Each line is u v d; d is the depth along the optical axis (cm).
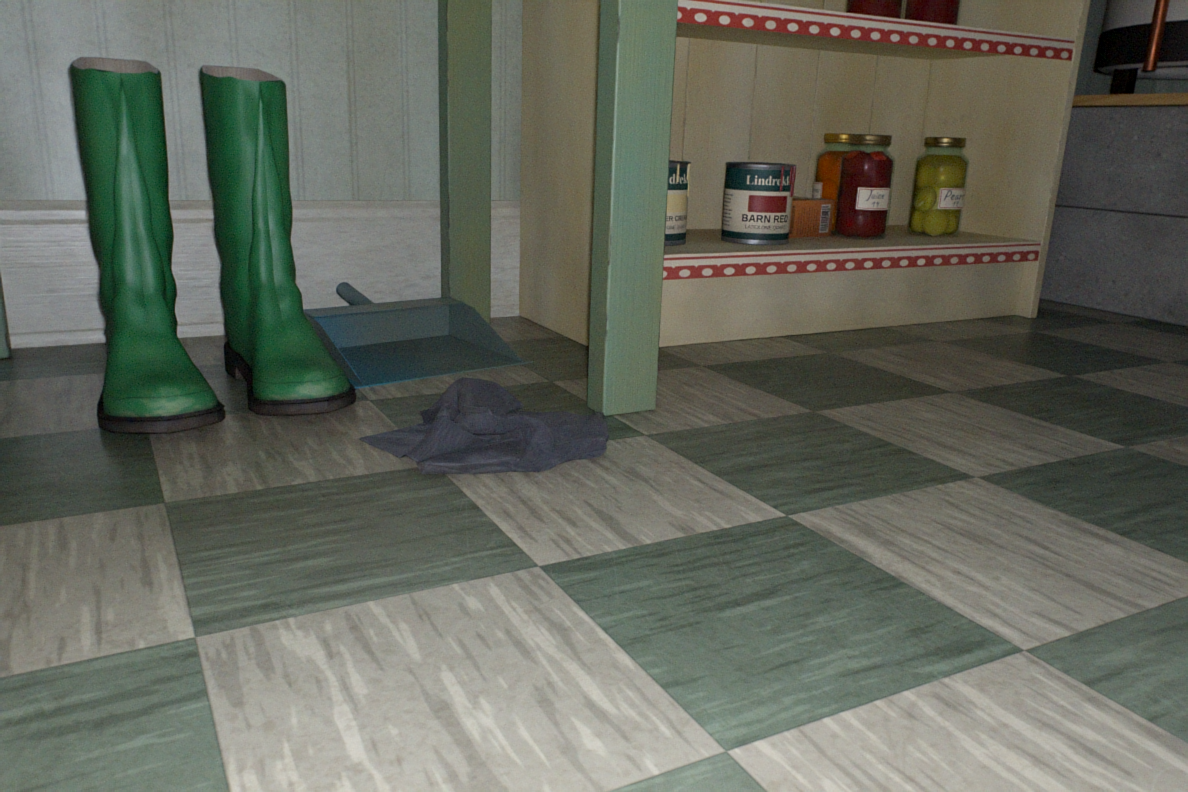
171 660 53.8
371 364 120.4
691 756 47.1
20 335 123.0
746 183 144.3
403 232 144.1
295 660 54.2
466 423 88.9
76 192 123.9
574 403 107.2
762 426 101.2
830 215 161.9
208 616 58.7
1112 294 178.5
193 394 90.9
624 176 96.1
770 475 86.6
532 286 150.4
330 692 51.3
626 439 95.2
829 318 151.2
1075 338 153.9
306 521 73.0
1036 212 167.2
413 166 144.1
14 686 51.0
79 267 124.6
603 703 51.2
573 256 136.5
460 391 96.0
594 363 102.8
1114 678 55.5
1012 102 169.4
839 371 126.5
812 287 147.8
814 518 77.1
